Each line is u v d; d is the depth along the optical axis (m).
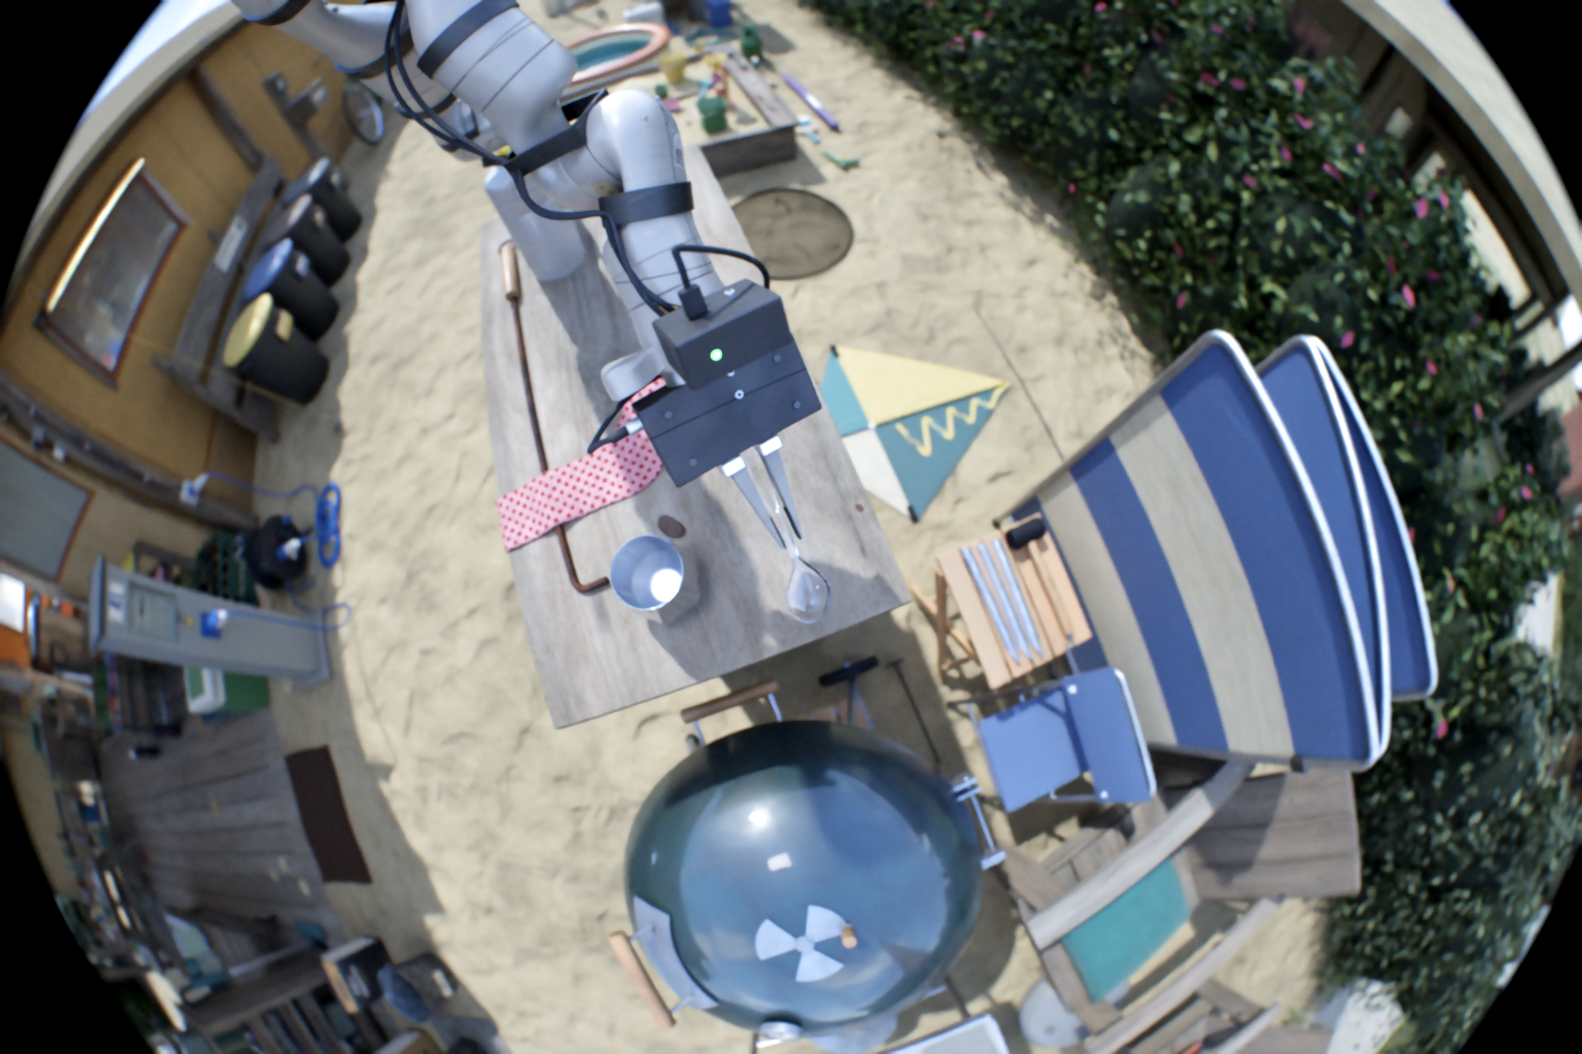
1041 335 1.869
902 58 2.300
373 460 1.716
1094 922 0.938
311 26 0.089
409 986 1.044
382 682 1.478
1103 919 0.937
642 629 0.550
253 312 1.275
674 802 0.652
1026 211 2.074
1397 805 0.805
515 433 0.610
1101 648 1.245
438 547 1.616
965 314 1.880
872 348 1.826
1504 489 0.485
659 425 0.352
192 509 1.155
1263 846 0.848
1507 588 0.415
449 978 1.134
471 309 1.904
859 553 0.574
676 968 0.535
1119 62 1.236
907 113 2.292
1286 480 0.557
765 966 0.514
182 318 1.065
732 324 0.264
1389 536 0.542
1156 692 1.037
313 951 1.074
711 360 0.272
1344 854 0.607
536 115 0.225
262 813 1.253
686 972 0.530
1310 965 1.058
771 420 0.385
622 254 0.289
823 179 2.091
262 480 1.689
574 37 2.774
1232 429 0.639
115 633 0.446
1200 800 0.919
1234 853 0.936
